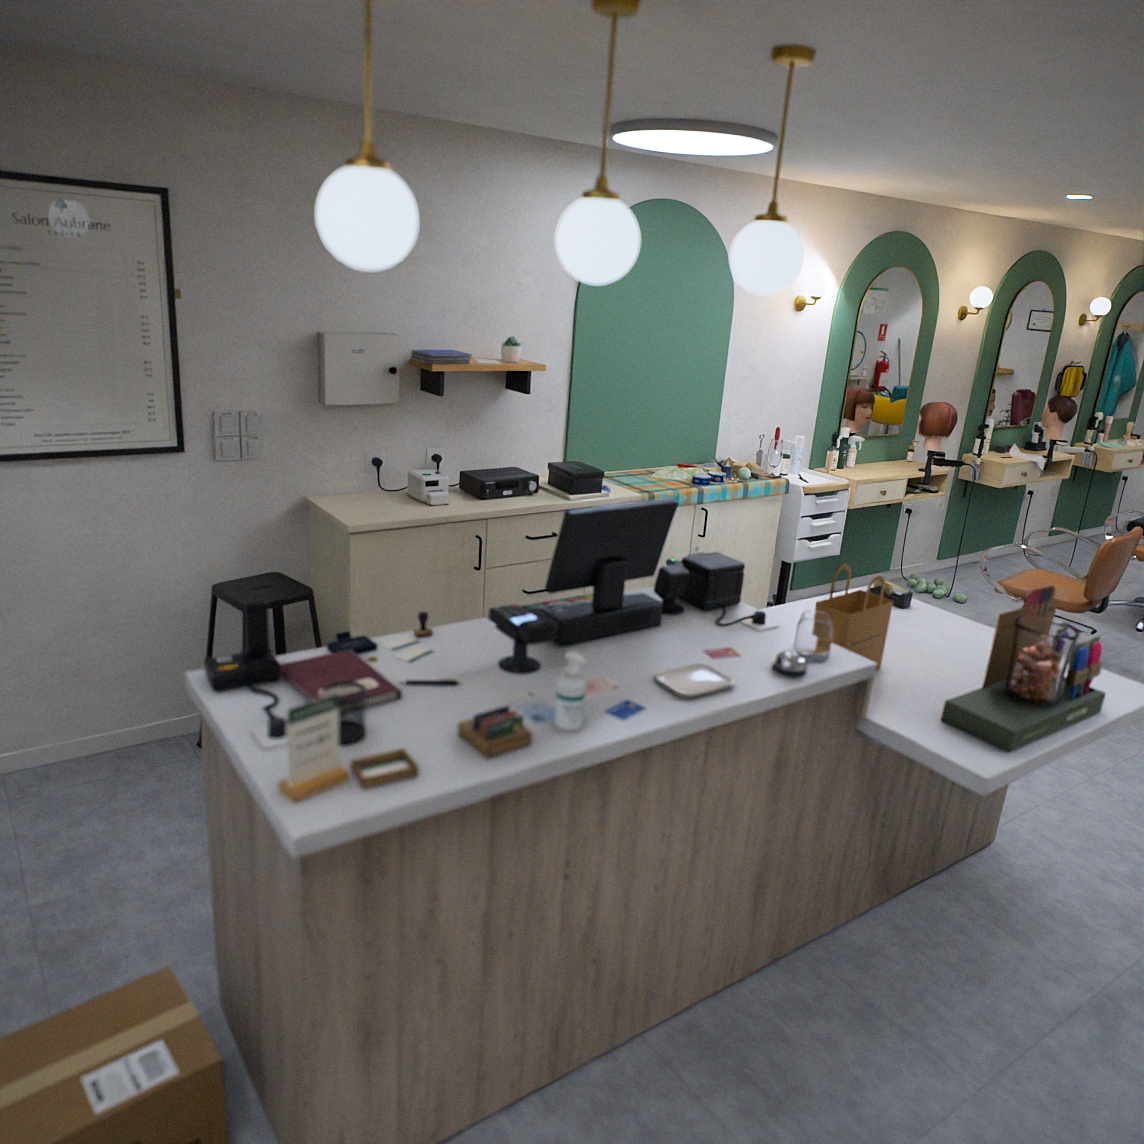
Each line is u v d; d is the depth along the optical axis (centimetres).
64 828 287.2
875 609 255.7
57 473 296.5
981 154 323.7
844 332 497.3
